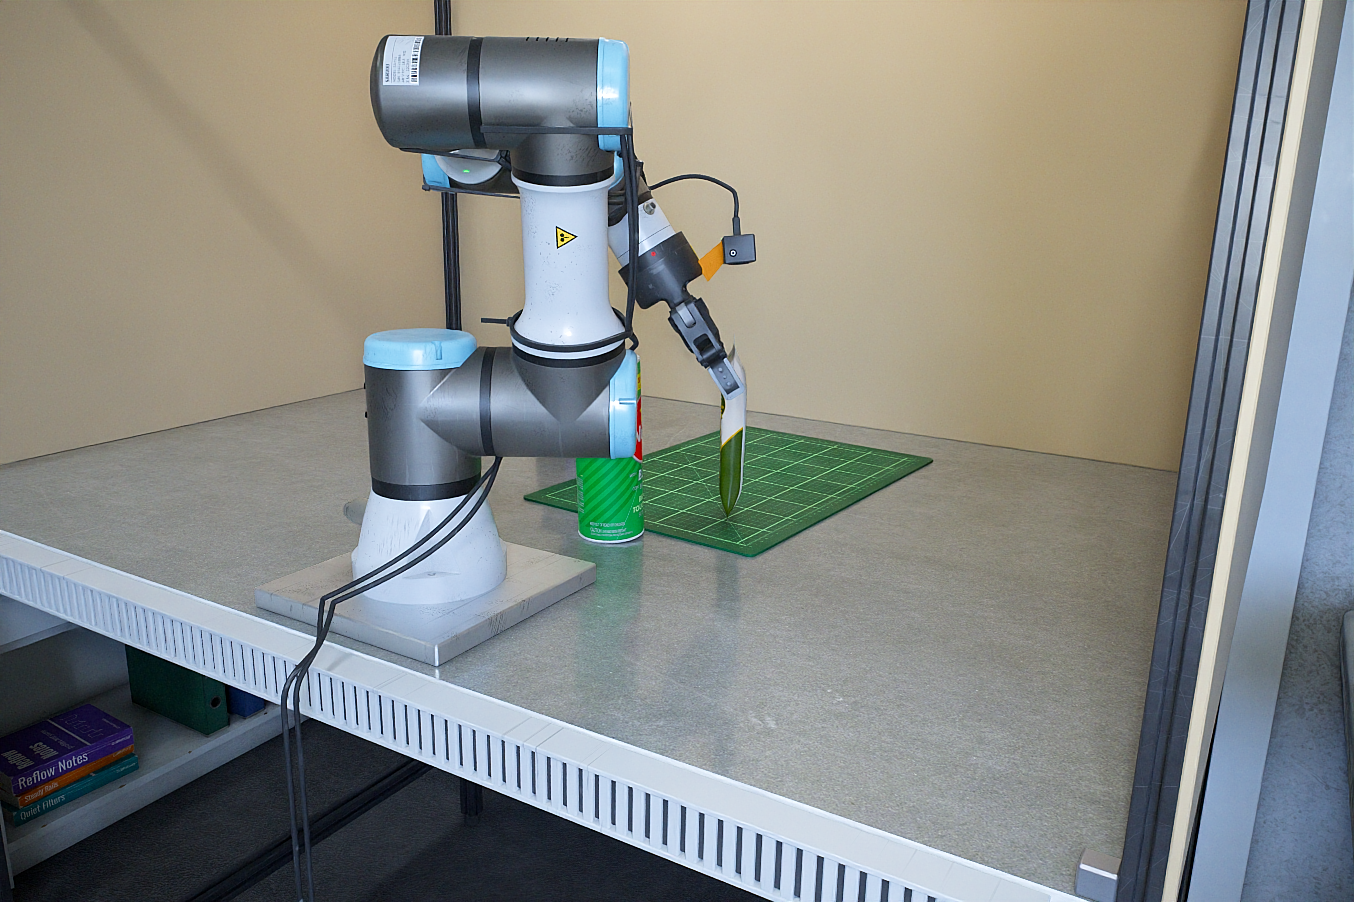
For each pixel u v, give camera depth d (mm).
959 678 768
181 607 874
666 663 783
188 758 2186
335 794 2201
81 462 1279
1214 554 468
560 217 750
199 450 1342
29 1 1215
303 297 1607
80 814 1994
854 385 1522
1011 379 1404
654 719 703
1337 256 1307
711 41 1525
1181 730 492
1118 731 698
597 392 815
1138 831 512
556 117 709
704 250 1603
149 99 1354
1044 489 1239
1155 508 1174
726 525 1083
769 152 1515
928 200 1411
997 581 954
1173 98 1238
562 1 1640
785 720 704
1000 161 1353
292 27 1520
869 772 645
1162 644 488
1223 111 1215
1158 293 1290
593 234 766
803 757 660
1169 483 1272
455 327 1876
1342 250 1303
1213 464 461
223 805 2157
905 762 656
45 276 1276
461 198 1828
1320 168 1297
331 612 797
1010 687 756
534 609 862
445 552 842
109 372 1362
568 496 1170
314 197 1597
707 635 832
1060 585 947
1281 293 536
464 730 705
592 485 1018
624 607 882
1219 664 571
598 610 875
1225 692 1483
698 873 1973
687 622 855
